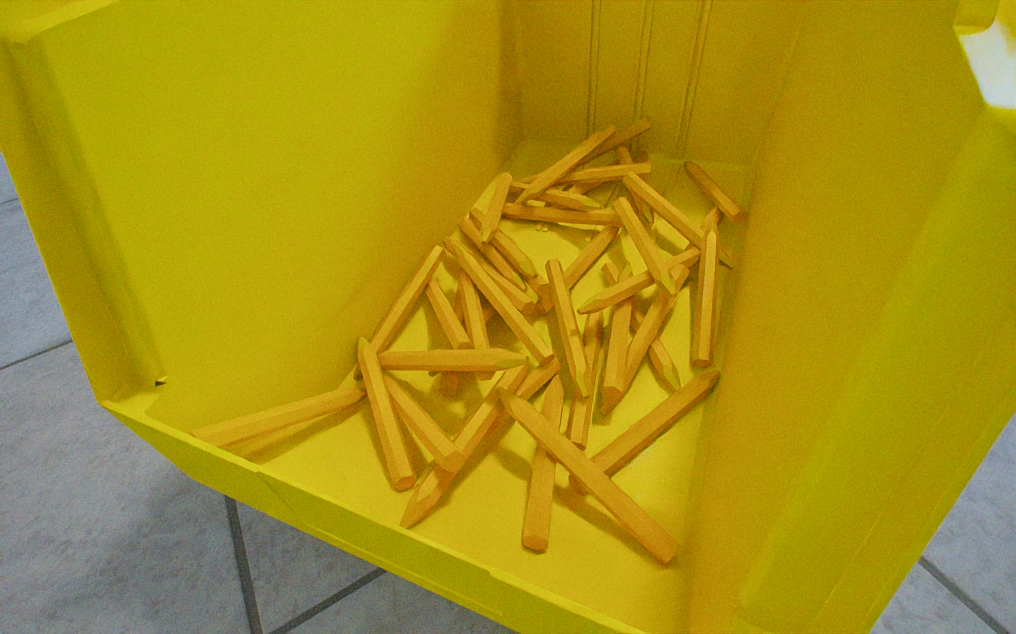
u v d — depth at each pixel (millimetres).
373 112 318
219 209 233
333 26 273
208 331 241
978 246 88
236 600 269
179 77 205
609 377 305
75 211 193
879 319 102
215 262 237
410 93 349
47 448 346
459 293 387
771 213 289
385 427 287
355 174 314
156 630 263
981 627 234
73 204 191
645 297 382
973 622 236
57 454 342
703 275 360
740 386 239
